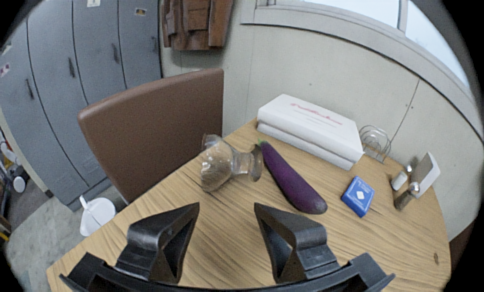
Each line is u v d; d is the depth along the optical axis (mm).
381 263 125
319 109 453
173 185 267
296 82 529
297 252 57
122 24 571
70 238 533
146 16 662
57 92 425
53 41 260
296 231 63
